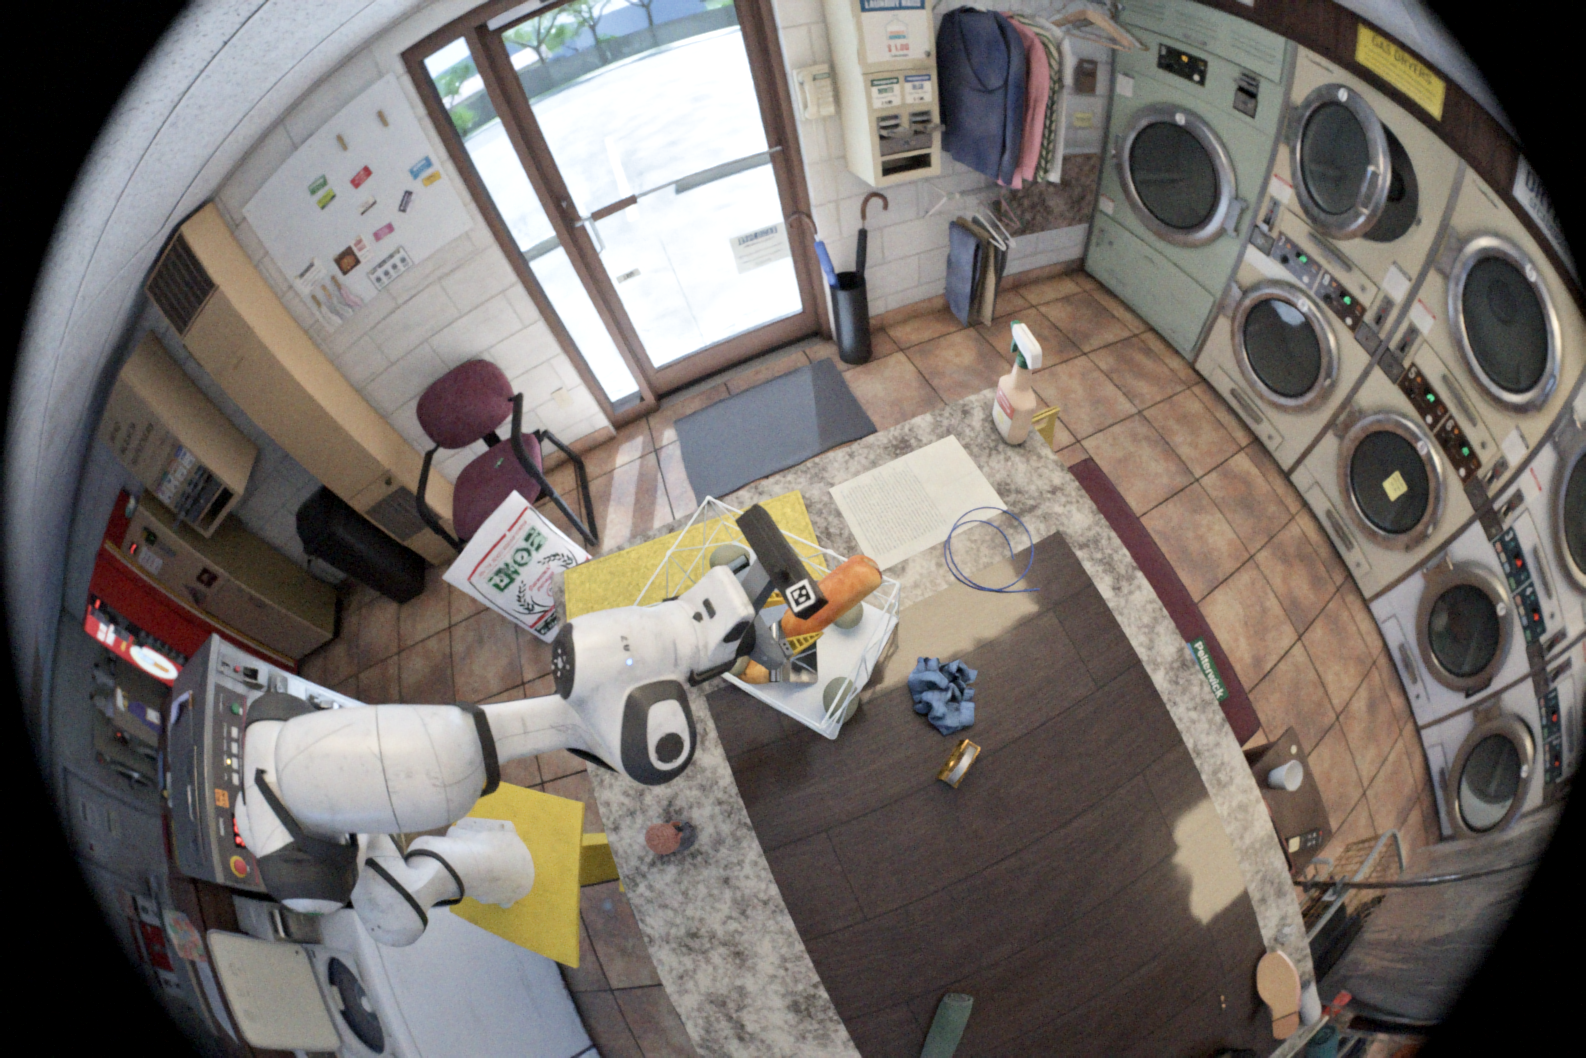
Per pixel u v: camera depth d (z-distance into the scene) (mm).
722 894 677
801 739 797
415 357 1611
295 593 1870
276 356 1027
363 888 344
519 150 1235
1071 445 2044
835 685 771
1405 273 663
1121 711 719
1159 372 2178
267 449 1412
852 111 1436
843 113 1501
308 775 200
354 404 1512
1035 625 826
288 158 673
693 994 579
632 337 2185
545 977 1117
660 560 1008
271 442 1407
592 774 807
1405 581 1055
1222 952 427
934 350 2441
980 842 663
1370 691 1145
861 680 826
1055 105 1207
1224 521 1726
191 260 511
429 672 1964
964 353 2403
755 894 672
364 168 913
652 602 963
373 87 703
